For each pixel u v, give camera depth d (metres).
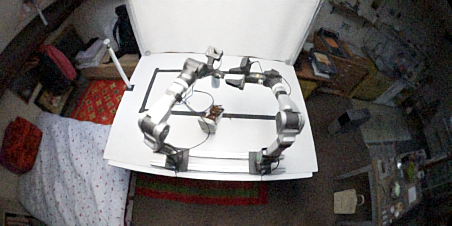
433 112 1.684
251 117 1.029
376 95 2.209
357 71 1.812
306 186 1.638
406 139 2.063
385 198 0.849
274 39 1.151
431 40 1.105
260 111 1.058
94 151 1.263
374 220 0.838
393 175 0.964
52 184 0.970
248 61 0.669
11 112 0.824
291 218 1.439
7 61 0.466
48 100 1.524
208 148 0.905
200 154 0.853
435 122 1.710
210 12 0.985
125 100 1.026
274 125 1.011
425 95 2.105
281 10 0.923
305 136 0.983
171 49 1.289
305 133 0.995
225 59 1.296
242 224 1.405
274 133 0.982
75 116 1.848
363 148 1.926
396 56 1.850
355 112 1.666
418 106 2.397
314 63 1.629
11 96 0.811
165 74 1.170
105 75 2.072
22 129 0.891
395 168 0.956
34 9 0.546
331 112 2.233
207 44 1.242
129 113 0.976
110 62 1.914
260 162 0.714
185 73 0.508
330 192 1.589
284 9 0.913
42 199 0.849
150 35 1.132
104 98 2.059
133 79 1.129
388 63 1.885
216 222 1.405
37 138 1.088
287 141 0.522
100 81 2.225
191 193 1.545
